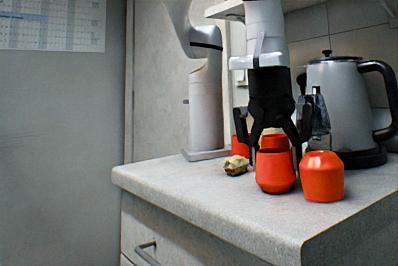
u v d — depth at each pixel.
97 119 1.928
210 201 0.486
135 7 2.035
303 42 0.970
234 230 0.417
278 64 0.479
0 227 1.562
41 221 1.670
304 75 0.891
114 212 1.901
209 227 0.458
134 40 2.009
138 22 1.979
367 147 0.635
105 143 1.934
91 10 2.013
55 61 1.837
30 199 1.656
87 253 1.777
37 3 1.827
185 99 1.482
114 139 1.972
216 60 0.863
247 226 0.401
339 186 0.458
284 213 0.421
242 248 0.403
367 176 0.564
